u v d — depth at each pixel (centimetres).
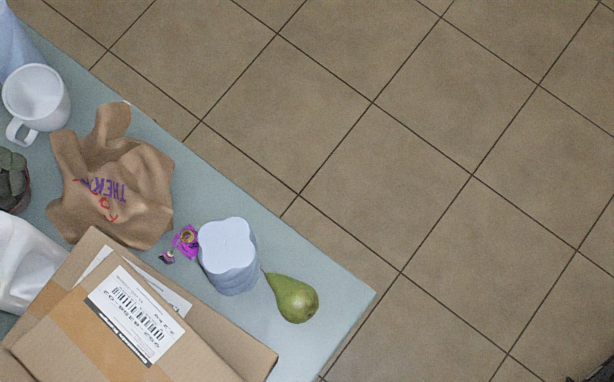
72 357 83.3
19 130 114.6
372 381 180.0
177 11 205.6
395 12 208.1
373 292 109.8
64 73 117.5
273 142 196.0
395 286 186.7
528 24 208.7
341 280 110.1
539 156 197.8
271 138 196.3
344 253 188.5
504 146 198.2
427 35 206.5
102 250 95.8
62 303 84.9
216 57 202.2
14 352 83.3
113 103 110.5
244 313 108.2
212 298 108.6
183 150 114.7
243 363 92.6
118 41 202.4
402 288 186.6
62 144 107.1
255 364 92.6
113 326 84.4
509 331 184.7
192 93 199.0
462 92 202.1
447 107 200.7
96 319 84.6
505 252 190.2
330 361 181.0
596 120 201.3
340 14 207.3
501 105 201.5
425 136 198.2
